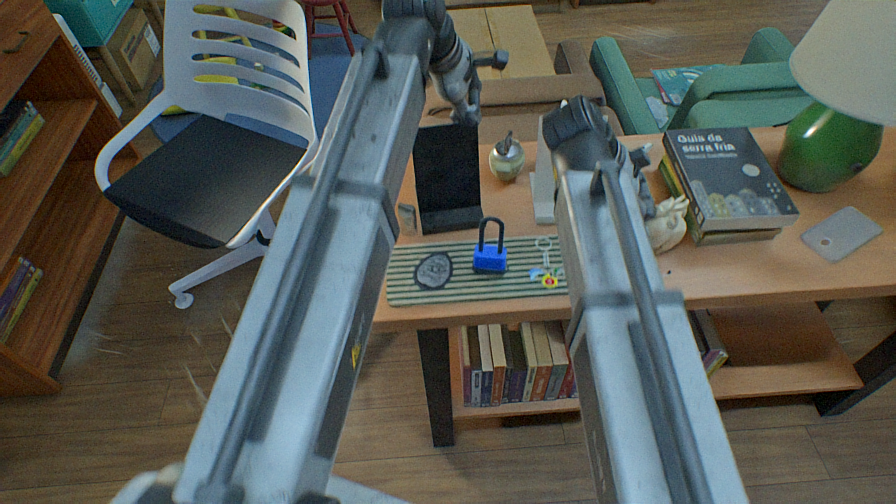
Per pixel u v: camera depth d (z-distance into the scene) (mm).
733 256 935
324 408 398
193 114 2505
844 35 800
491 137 1208
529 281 905
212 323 1794
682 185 956
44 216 1981
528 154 1111
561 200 552
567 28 2941
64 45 1787
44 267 1830
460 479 1467
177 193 1423
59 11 2142
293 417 382
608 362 414
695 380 405
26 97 1928
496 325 1252
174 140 1573
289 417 383
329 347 404
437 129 920
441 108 1247
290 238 447
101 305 1848
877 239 953
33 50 1608
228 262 1795
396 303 882
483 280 908
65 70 1857
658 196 1029
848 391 1442
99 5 2247
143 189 1437
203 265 1950
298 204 461
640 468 368
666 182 1045
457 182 982
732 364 1429
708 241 939
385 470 1486
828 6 846
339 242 442
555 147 618
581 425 1555
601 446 404
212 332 1773
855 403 1490
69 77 1879
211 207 1389
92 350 1738
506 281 906
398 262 935
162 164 1500
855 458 1485
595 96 1255
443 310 875
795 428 1539
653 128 1466
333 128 504
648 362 411
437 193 988
